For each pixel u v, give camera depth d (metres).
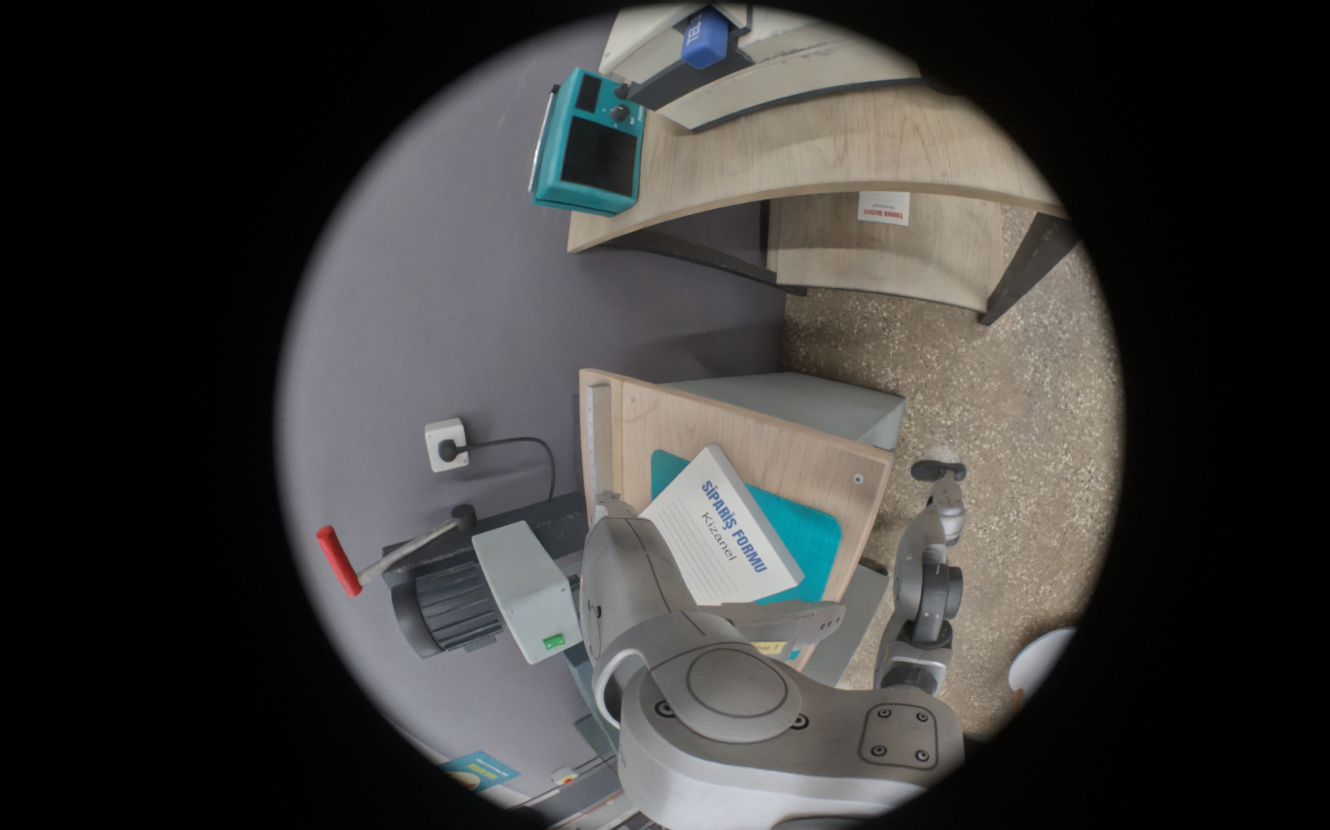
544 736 0.759
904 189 0.162
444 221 0.330
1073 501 0.482
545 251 0.491
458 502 0.487
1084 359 0.418
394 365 0.346
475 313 0.435
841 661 0.639
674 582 0.119
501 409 0.522
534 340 0.536
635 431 0.391
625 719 0.052
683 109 0.204
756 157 0.224
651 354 0.756
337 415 0.275
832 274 0.776
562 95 0.221
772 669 0.070
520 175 0.390
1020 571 0.623
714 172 0.259
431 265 0.344
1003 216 0.499
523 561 0.365
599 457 0.428
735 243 0.855
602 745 0.866
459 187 0.320
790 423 0.263
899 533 0.973
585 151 0.265
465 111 0.245
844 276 0.753
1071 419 0.482
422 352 0.381
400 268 0.303
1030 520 0.608
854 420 0.538
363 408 0.314
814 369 1.120
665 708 0.055
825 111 0.164
